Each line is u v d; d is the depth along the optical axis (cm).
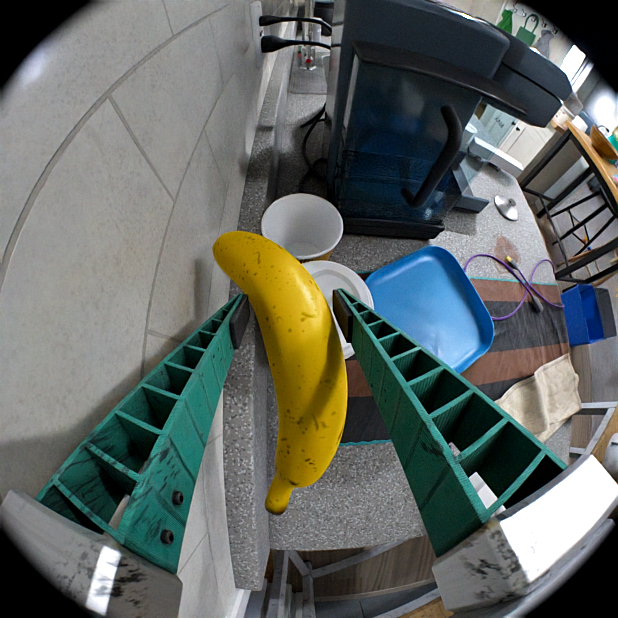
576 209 165.0
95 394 6.5
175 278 13.1
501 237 37.2
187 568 8.9
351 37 13.4
